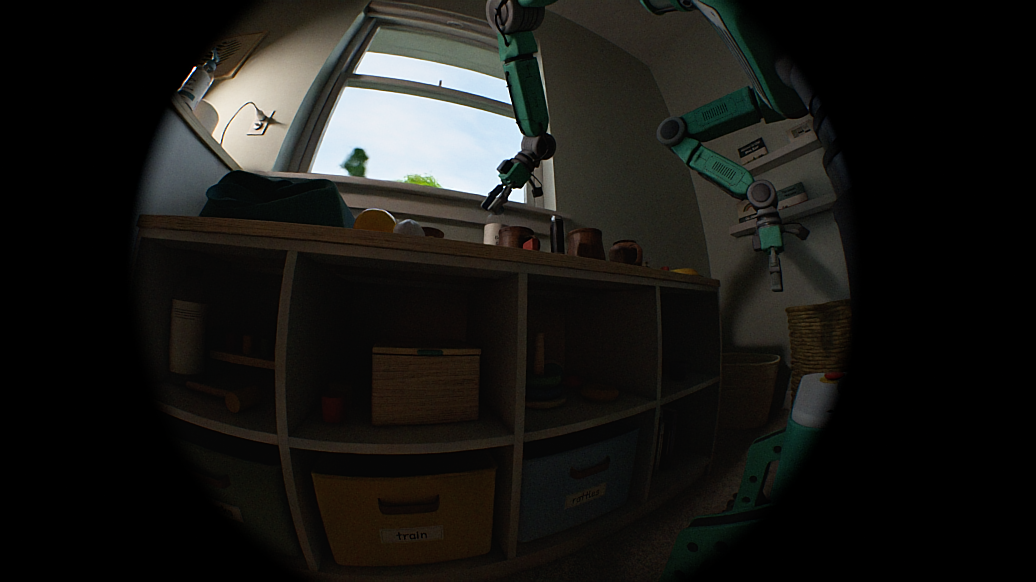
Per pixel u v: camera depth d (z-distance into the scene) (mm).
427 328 647
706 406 547
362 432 287
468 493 301
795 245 756
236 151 542
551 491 346
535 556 287
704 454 502
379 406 321
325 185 392
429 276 529
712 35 983
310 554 181
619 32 1375
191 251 302
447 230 743
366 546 228
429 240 331
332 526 220
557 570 277
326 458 297
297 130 674
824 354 418
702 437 528
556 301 794
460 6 997
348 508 238
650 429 424
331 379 424
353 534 228
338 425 293
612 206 1008
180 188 302
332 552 208
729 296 1112
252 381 370
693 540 135
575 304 747
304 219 338
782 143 762
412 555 247
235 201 259
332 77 776
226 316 425
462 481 303
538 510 332
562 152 969
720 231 1188
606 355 593
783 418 600
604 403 446
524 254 375
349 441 255
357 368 567
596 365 623
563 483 355
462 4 1007
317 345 357
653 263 1040
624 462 401
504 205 786
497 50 1169
